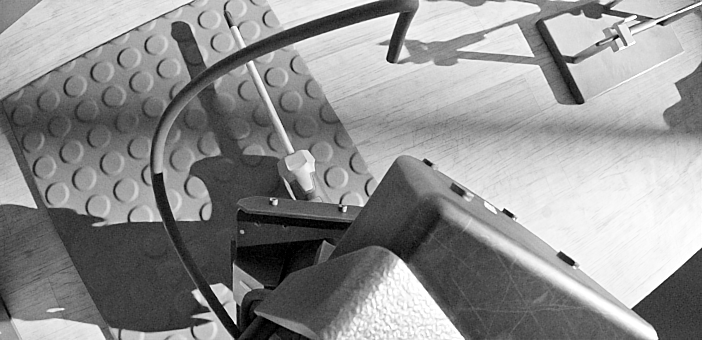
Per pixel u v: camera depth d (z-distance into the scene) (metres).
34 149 0.233
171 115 0.099
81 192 0.235
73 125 0.240
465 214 0.054
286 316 0.060
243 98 0.264
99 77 0.248
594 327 0.056
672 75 0.350
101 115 0.245
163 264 0.238
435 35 0.304
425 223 0.054
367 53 0.290
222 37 0.268
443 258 0.055
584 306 0.055
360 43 0.291
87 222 0.233
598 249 0.301
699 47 0.367
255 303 0.120
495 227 0.056
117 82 0.250
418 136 0.287
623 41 0.258
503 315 0.056
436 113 0.293
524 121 0.306
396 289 0.051
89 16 0.257
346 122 0.279
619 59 0.325
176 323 0.233
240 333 0.125
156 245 0.239
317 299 0.053
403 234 0.056
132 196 0.241
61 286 0.227
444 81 0.298
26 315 0.219
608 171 0.315
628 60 0.328
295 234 0.176
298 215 0.163
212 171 0.252
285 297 0.079
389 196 0.076
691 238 0.323
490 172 0.293
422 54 0.299
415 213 0.055
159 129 0.101
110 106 0.247
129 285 0.232
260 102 0.266
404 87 0.291
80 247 0.229
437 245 0.054
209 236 0.246
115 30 0.259
